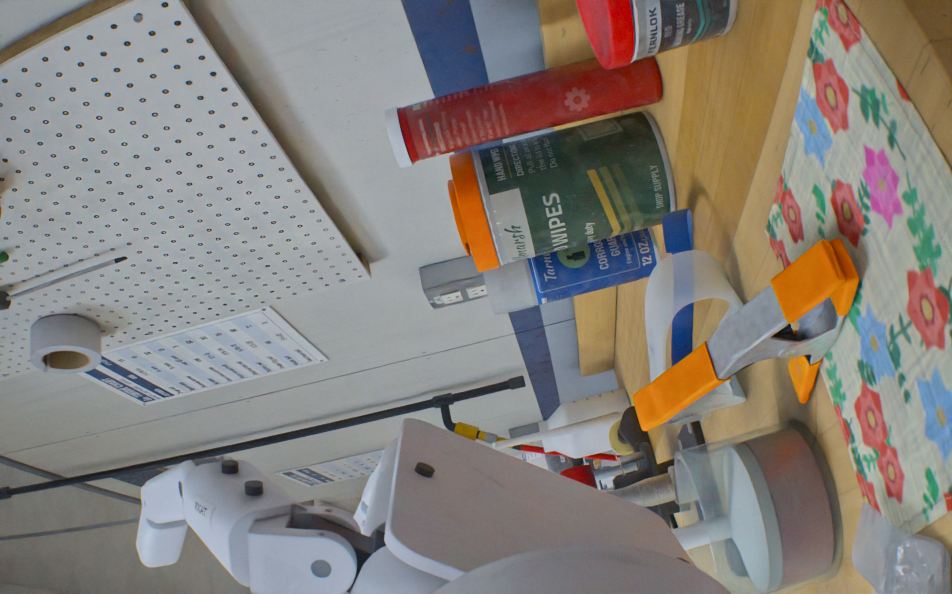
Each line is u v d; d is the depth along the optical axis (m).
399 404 1.834
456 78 0.791
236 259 0.994
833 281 0.317
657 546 0.182
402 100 0.808
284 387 1.568
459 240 1.130
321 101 0.781
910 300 0.283
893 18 0.233
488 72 0.792
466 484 0.172
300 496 2.659
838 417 0.397
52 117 0.657
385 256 1.130
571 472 2.279
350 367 1.534
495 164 0.704
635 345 1.292
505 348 1.611
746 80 0.421
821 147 0.339
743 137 0.458
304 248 1.006
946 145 0.224
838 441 0.409
